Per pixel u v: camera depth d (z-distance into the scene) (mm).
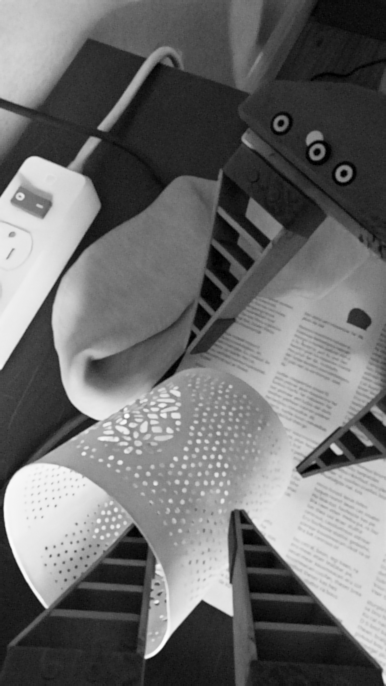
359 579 301
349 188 177
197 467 208
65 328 358
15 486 219
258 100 191
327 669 144
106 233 380
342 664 158
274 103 187
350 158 176
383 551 304
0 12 396
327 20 1081
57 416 343
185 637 298
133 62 429
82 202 359
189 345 225
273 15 942
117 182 395
